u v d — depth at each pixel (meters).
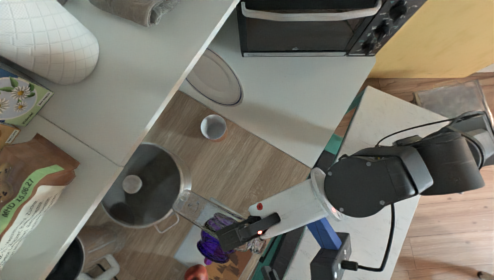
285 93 0.866
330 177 0.244
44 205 0.336
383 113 0.869
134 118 0.380
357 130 0.861
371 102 0.876
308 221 0.293
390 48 1.343
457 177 0.235
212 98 0.843
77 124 0.381
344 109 0.852
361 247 0.799
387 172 0.219
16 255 0.351
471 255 1.526
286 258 1.312
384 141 0.853
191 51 0.396
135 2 0.369
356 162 0.232
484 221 1.555
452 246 1.536
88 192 0.363
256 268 1.431
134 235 0.801
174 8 0.409
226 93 0.780
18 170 0.305
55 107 0.386
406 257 1.532
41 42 0.306
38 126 0.381
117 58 0.397
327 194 0.245
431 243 1.541
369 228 0.808
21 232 0.329
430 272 1.515
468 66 1.544
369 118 0.867
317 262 0.272
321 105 0.856
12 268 0.349
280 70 0.880
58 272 0.562
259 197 0.811
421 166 0.220
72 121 0.382
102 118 0.381
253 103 0.863
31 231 0.348
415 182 0.215
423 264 1.523
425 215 1.568
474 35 1.231
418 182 0.216
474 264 1.518
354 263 0.288
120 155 0.371
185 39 0.399
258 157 0.832
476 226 1.552
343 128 1.672
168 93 0.385
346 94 0.860
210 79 0.768
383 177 0.220
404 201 0.819
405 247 1.541
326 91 0.864
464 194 1.584
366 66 0.875
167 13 0.408
